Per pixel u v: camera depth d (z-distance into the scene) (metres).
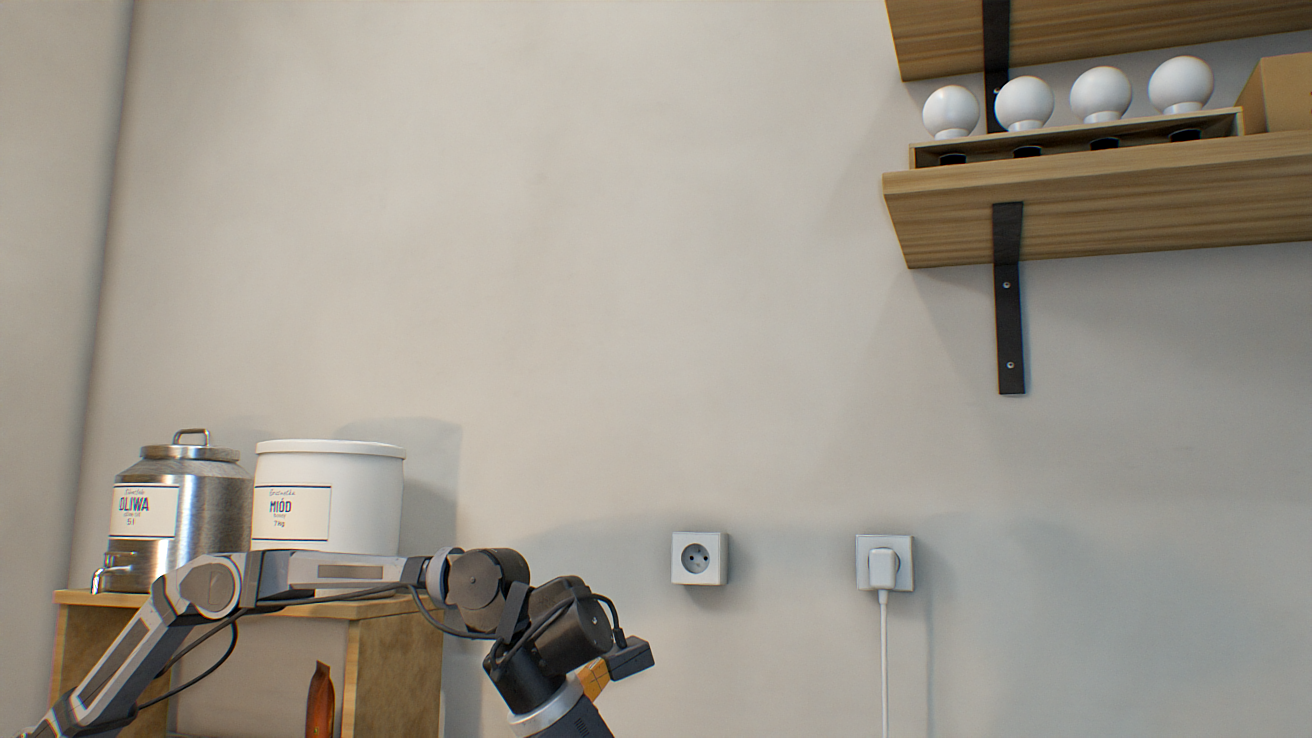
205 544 1.348
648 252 1.406
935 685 1.185
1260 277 1.141
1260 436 1.114
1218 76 1.192
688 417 1.345
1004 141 1.009
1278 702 1.067
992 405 1.216
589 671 0.874
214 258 1.675
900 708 1.194
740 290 1.351
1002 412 1.211
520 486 1.413
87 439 1.704
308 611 1.213
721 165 1.391
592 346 1.411
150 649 0.976
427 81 1.587
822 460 1.275
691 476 1.330
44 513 1.629
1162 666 1.109
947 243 1.158
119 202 1.772
